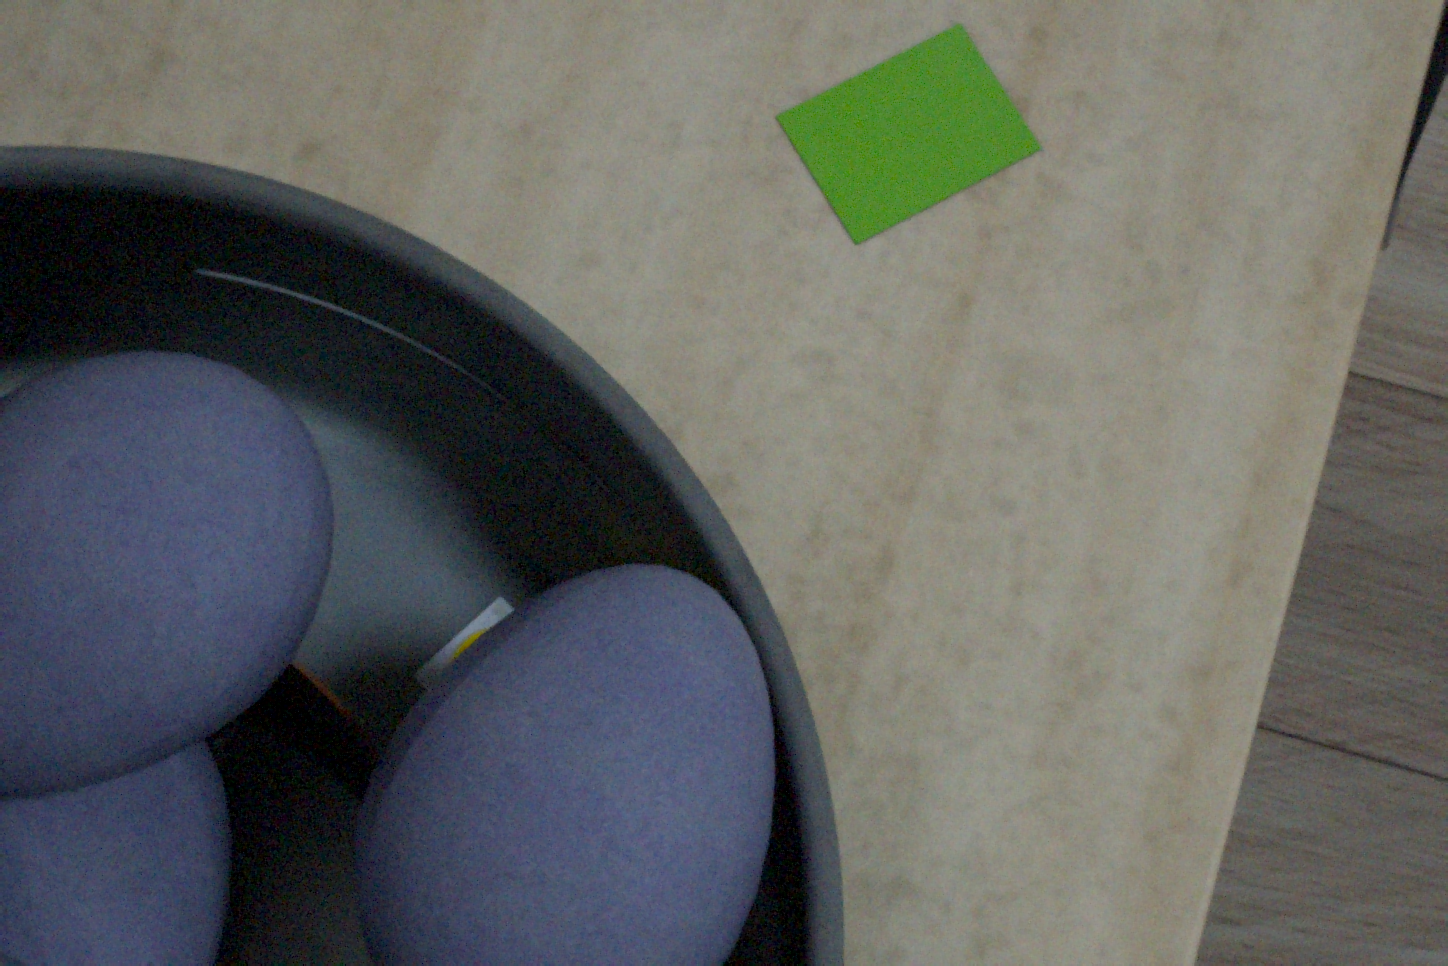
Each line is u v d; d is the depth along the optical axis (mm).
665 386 614
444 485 605
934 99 633
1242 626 600
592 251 623
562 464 560
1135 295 621
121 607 481
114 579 480
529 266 622
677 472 515
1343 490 1569
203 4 639
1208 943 1497
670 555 539
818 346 617
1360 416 1581
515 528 602
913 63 636
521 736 476
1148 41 638
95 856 523
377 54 636
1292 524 606
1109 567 603
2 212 543
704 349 617
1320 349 618
